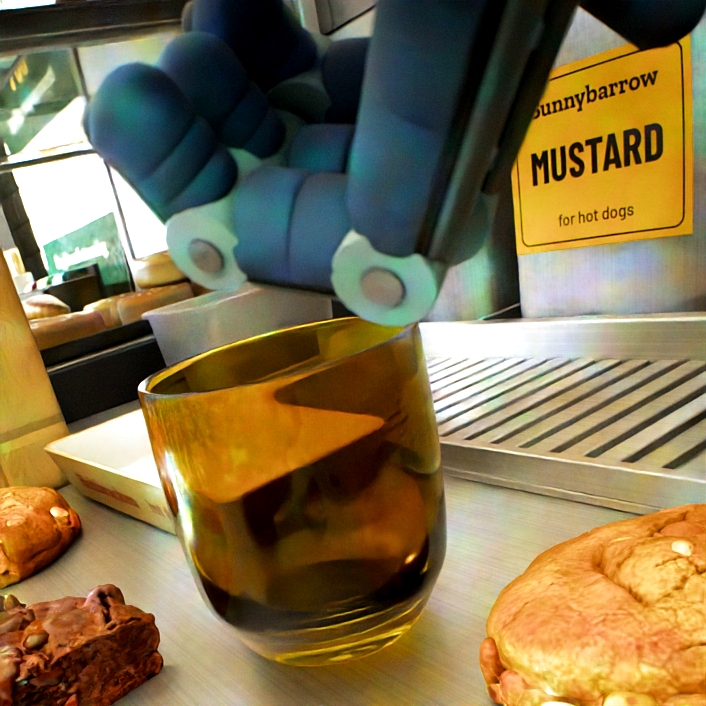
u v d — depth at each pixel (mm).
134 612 207
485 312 442
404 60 54
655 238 327
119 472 305
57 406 421
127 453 420
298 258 78
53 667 191
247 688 194
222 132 84
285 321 556
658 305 339
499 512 255
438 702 169
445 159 60
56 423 421
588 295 368
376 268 74
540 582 161
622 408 280
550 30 63
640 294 345
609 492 234
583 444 256
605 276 356
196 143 76
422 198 65
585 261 361
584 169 341
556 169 353
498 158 76
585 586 154
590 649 139
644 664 132
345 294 80
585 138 334
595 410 293
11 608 212
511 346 394
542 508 249
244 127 84
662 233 323
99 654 199
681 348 316
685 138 298
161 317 553
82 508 384
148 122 73
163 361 657
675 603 138
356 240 72
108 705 202
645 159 315
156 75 72
